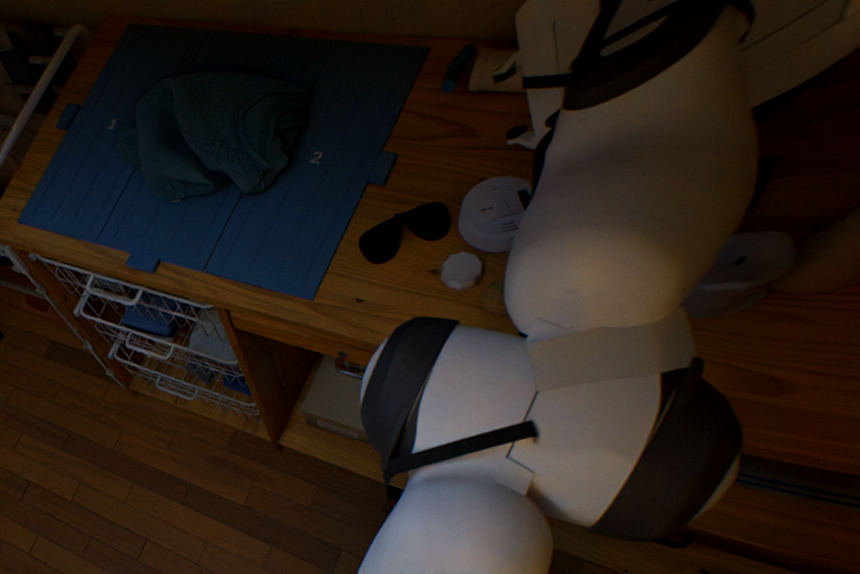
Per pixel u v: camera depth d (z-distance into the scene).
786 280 0.838
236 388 1.847
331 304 1.046
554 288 0.409
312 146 1.148
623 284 0.388
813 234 0.821
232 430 1.977
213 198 1.185
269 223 1.126
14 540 2.114
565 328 0.416
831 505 1.101
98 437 2.129
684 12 0.459
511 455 0.424
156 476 2.015
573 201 0.417
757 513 1.116
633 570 1.461
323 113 1.161
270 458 1.910
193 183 1.167
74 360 2.260
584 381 0.408
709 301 0.832
